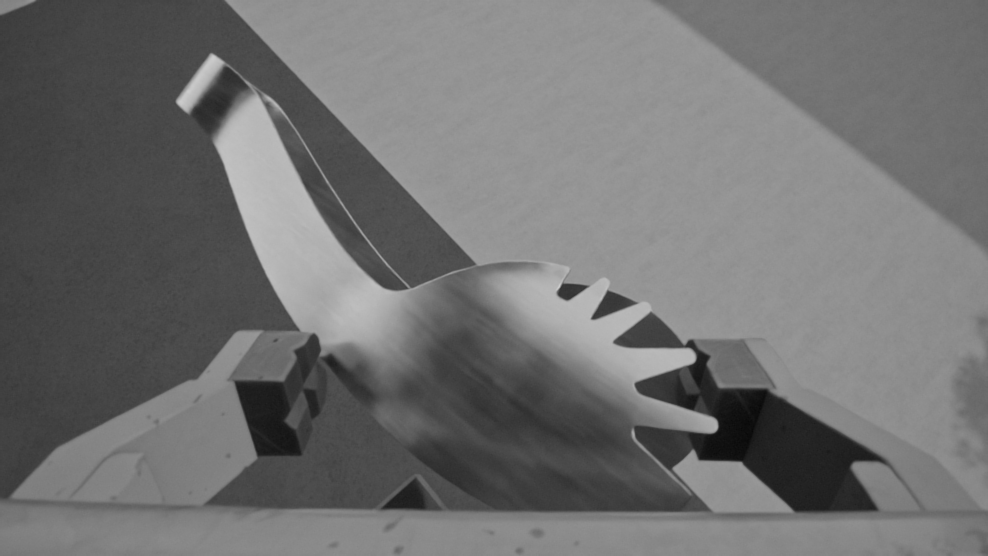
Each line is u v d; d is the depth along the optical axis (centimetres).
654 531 5.4
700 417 8.7
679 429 8.7
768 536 5.3
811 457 8.2
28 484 6.5
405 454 93.0
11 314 97.5
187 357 97.0
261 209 11.9
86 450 7.0
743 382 8.8
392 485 90.6
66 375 93.6
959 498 6.6
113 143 116.4
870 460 7.4
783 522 5.5
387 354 10.1
